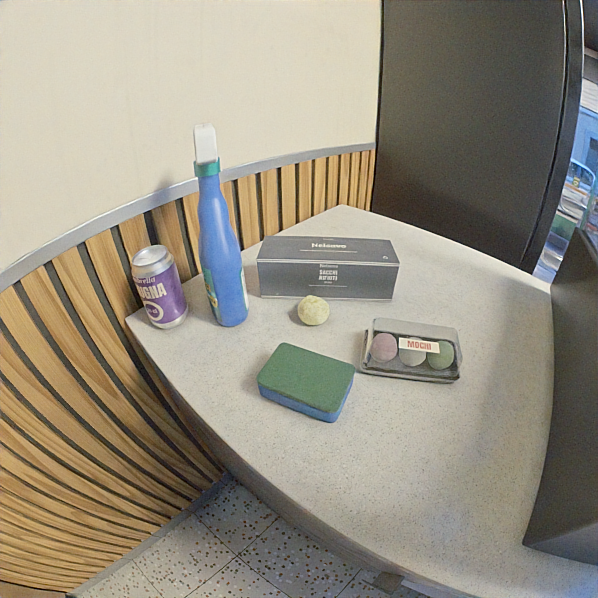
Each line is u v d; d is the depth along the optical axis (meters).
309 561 0.699
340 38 0.498
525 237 0.656
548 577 0.089
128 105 0.268
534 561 0.113
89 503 0.394
